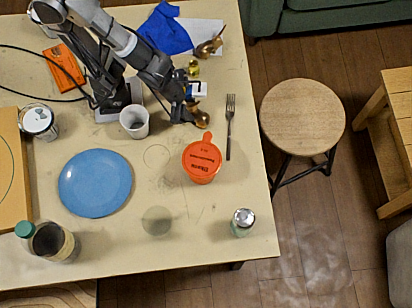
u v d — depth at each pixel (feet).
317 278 5.888
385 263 5.957
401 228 5.517
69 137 3.966
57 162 3.885
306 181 6.350
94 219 3.710
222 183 3.815
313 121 5.022
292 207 6.218
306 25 6.530
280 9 6.082
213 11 4.431
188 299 5.799
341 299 5.799
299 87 5.172
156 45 4.254
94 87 3.602
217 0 4.476
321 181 6.349
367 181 6.348
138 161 3.887
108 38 2.975
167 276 5.899
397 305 5.563
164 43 4.273
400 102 5.208
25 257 3.606
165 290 5.838
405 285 5.271
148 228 3.682
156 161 3.886
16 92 4.097
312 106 5.087
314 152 4.892
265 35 6.549
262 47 7.125
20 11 7.356
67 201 3.719
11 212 3.587
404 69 5.358
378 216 6.140
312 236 6.079
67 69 4.164
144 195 3.780
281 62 7.028
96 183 3.804
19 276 3.556
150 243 3.640
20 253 3.617
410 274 5.147
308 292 5.828
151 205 3.750
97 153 3.869
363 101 6.786
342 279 5.885
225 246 3.630
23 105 4.075
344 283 5.867
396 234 5.639
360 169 6.410
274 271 5.919
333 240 6.060
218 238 3.652
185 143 3.945
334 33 7.208
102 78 3.495
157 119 4.026
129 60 3.120
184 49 4.271
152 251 3.617
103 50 3.533
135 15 4.415
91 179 3.817
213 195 3.779
